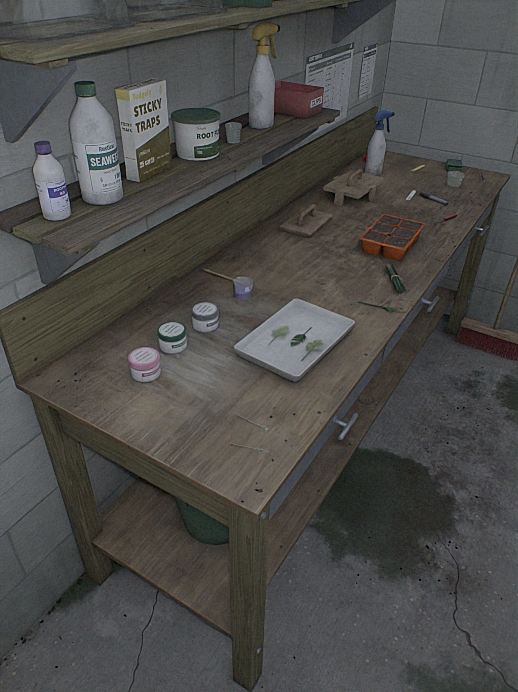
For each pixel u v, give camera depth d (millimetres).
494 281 2943
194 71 1528
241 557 1209
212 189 1787
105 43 929
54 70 943
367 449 2354
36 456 1502
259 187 1988
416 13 2506
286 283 1735
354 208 2210
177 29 1059
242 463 1148
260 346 1466
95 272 1424
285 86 1843
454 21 2443
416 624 1763
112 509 1811
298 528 1762
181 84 1501
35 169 1063
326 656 1682
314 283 1737
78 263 1398
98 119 1089
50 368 1386
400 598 1831
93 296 1448
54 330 1370
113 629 1738
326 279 1758
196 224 1733
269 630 1742
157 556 1678
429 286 1759
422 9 2486
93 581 1864
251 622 1351
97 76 1257
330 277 1768
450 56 2520
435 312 2774
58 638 1714
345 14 2053
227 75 1658
